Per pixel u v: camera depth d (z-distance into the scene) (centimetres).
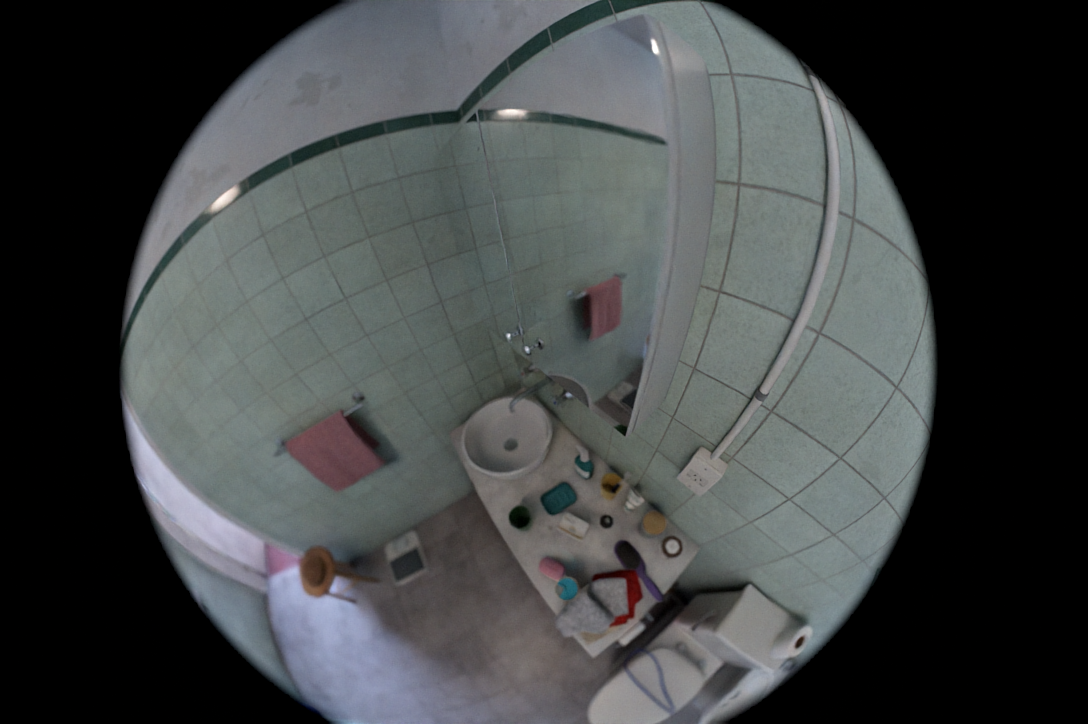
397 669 56.7
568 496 76.6
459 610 92.0
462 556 118.0
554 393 94.9
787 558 24.7
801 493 22.5
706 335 31.8
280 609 63.0
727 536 41.6
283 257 44.7
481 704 44.4
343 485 78.8
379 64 28.9
